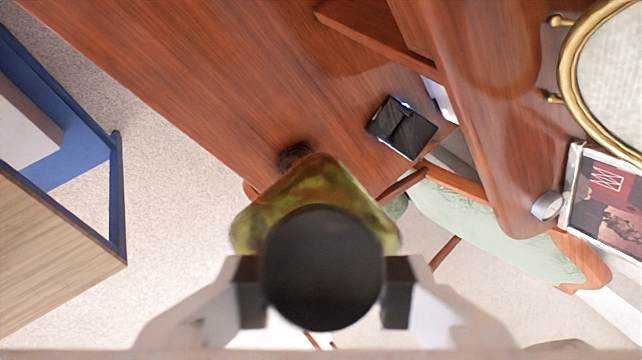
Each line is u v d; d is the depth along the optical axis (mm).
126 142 1248
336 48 557
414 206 1721
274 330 2322
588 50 259
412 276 103
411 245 1621
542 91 312
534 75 295
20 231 625
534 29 265
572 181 414
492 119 304
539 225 474
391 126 641
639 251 417
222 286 99
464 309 89
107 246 737
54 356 67
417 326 102
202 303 91
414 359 66
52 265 687
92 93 1119
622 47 240
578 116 299
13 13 938
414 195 1124
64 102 971
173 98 494
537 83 302
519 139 339
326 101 604
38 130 893
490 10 237
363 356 67
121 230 830
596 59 259
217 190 1523
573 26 250
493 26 246
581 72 275
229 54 493
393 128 640
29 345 1555
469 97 276
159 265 1615
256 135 583
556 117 345
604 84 269
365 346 1487
